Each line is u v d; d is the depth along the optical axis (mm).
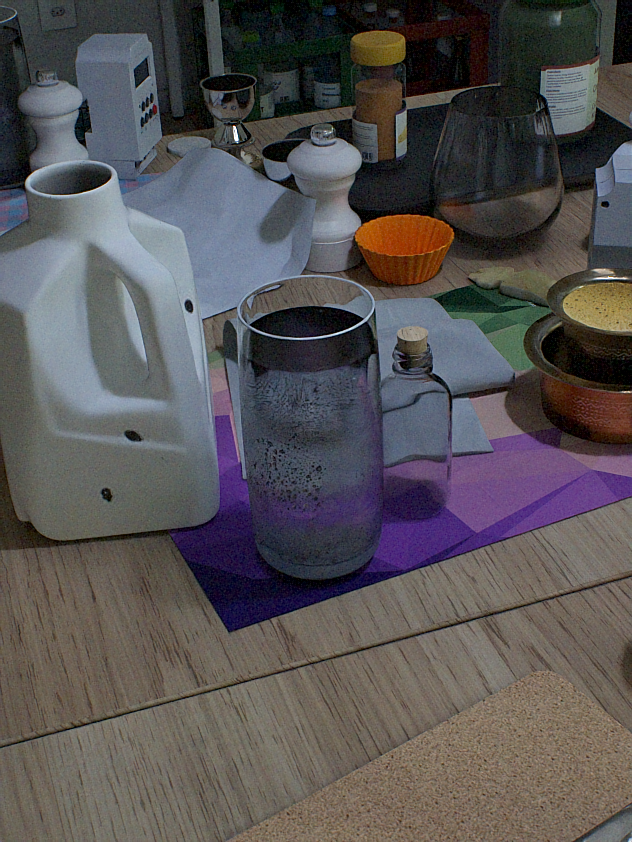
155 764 544
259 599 629
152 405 637
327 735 554
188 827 515
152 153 1125
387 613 618
